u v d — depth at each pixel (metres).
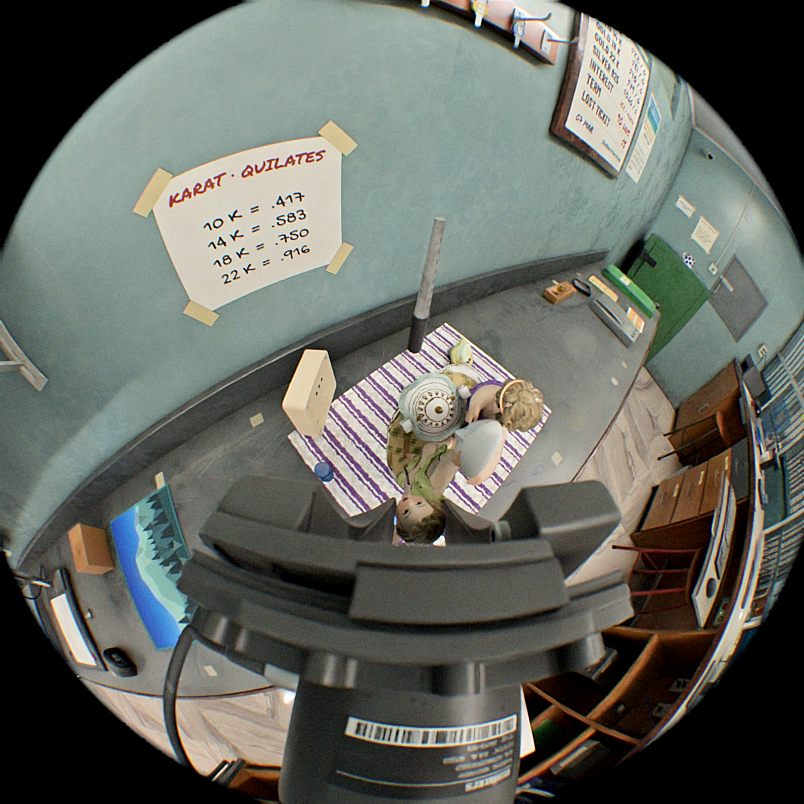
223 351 0.299
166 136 0.061
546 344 0.528
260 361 0.352
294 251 0.257
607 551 1.052
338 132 0.159
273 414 0.387
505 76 0.124
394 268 0.378
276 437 0.368
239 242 0.204
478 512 0.340
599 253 0.837
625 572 0.963
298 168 0.175
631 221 0.810
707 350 1.135
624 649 0.478
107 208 0.066
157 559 0.229
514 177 0.318
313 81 0.093
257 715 0.416
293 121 0.126
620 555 1.029
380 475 0.353
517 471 0.375
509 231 0.447
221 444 0.350
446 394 0.179
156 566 0.222
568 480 0.372
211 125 0.083
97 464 0.215
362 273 0.350
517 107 0.181
